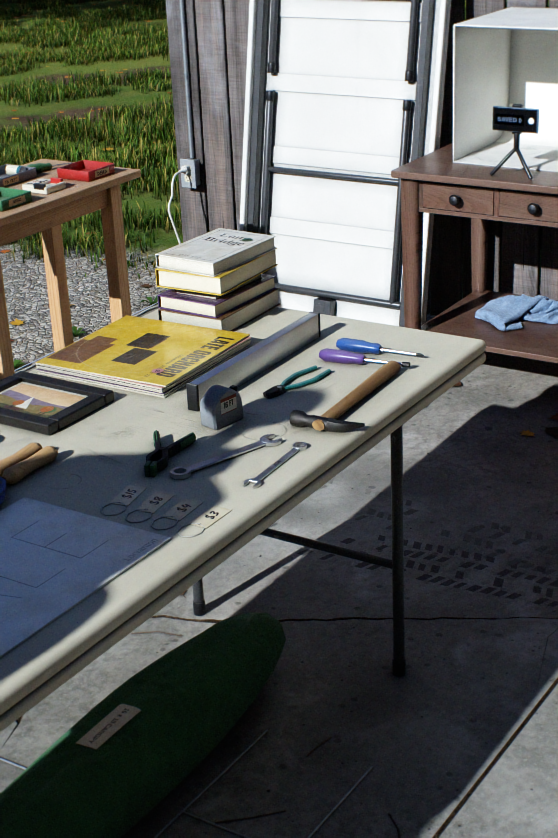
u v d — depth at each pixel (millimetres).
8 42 12589
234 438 2485
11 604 1973
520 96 4622
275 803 2697
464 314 4684
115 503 2262
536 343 4399
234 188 5430
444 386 2759
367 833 2606
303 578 3496
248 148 5004
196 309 2997
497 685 3031
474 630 3239
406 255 4420
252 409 2605
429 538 3661
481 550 3590
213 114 5343
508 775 2745
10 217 4013
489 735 2867
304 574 3514
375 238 4802
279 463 2369
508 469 4026
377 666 3118
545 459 4077
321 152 4855
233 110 5285
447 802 2678
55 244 4677
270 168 4949
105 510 2243
